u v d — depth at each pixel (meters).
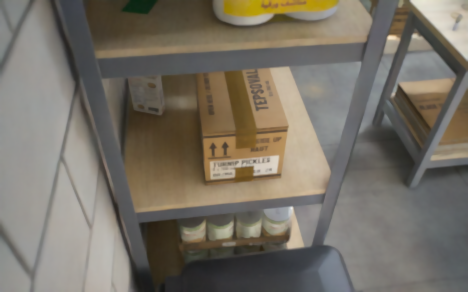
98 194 0.842
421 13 2.034
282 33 0.736
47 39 0.600
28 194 0.485
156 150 1.132
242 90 1.030
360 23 0.767
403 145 2.639
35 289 0.482
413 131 2.374
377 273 2.004
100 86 0.728
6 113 0.444
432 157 2.228
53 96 0.607
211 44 0.706
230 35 0.728
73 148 0.688
